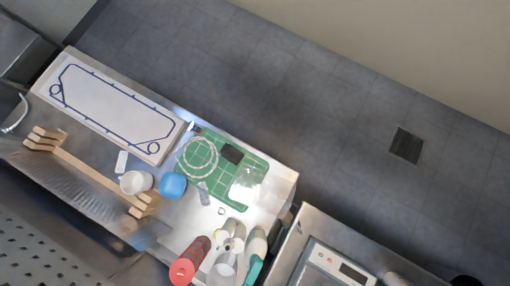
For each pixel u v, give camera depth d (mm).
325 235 749
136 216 684
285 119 1774
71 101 865
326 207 1619
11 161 618
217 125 1769
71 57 907
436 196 1628
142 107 856
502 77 1334
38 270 425
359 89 1826
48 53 1796
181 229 758
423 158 1692
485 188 1637
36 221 567
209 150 816
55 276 433
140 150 815
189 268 545
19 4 1491
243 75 1866
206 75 1870
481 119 1730
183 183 785
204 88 1843
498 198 1620
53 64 873
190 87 1846
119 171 805
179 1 2042
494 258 1531
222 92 1833
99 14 2013
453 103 1731
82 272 475
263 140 1737
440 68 1503
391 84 1832
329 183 1657
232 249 580
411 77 1712
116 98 866
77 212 607
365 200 1627
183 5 2032
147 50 1930
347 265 663
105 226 569
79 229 626
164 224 750
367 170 1676
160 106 823
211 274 669
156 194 751
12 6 1465
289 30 1956
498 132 1731
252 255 561
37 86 860
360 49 1724
